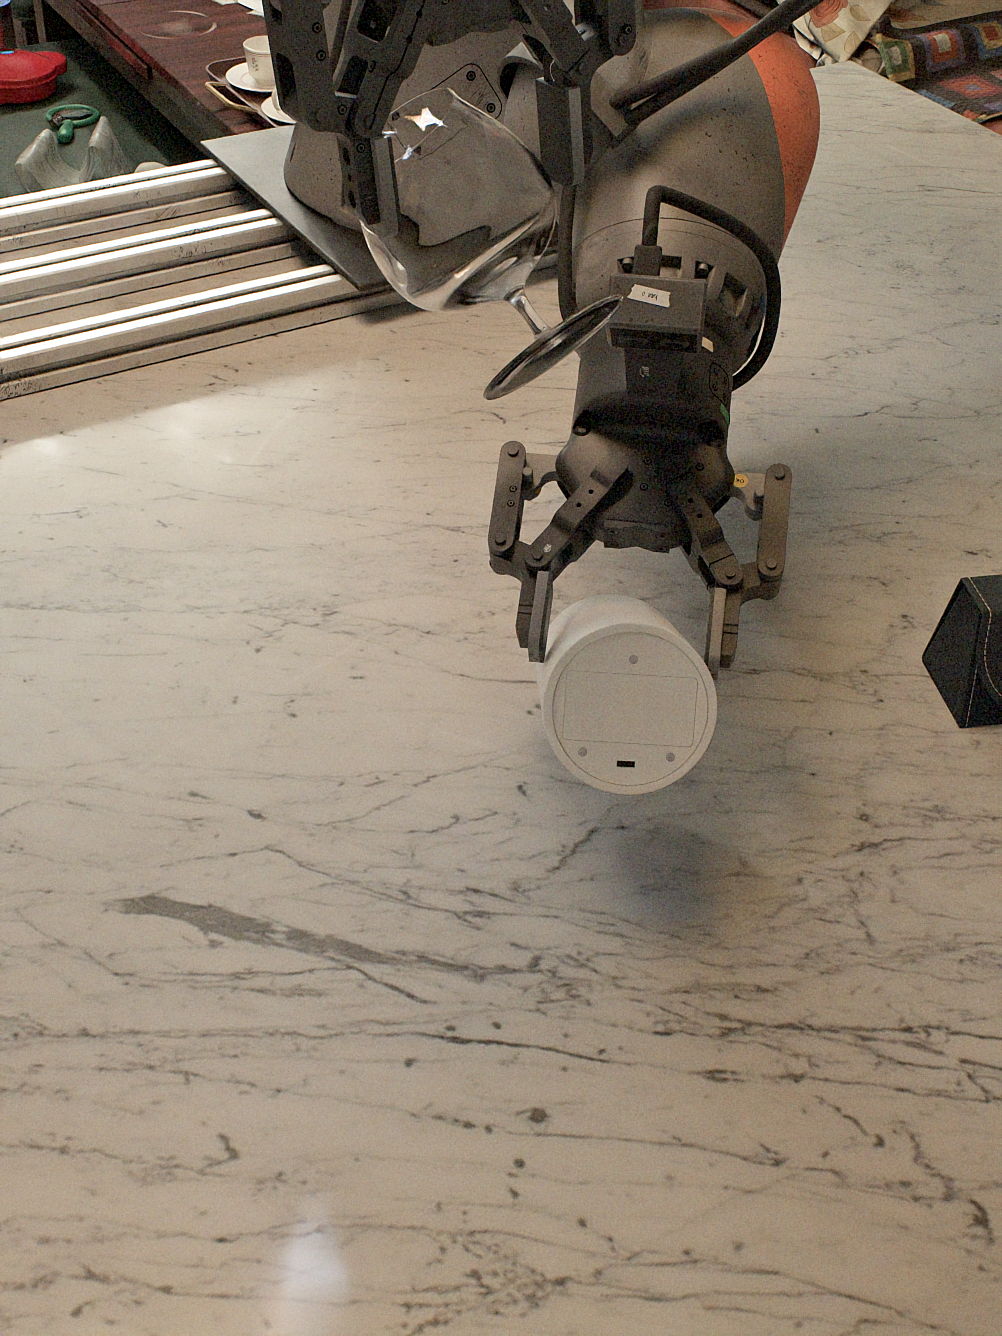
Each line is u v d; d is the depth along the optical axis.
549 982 0.729
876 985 0.734
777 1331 0.607
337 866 0.778
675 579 0.964
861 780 0.837
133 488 1.016
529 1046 0.702
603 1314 0.609
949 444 1.091
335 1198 0.642
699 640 0.920
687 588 0.957
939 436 1.098
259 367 1.136
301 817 0.802
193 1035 0.700
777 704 0.880
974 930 0.762
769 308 0.789
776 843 0.800
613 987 0.728
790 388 1.140
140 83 2.495
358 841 0.791
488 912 0.759
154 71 2.318
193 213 1.319
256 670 0.886
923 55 2.742
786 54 0.832
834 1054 0.704
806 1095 0.688
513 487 0.764
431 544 0.982
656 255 0.714
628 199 0.785
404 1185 0.648
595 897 0.769
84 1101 0.672
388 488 1.026
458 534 0.991
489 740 0.850
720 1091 0.688
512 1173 0.654
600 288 0.781
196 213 1.321
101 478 1.023
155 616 0.919
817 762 0.846
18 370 1.082
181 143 2.505
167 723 0.851
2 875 0.766
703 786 0.829
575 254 0.802
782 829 0.808
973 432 1.104
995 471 1.067
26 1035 0.697
